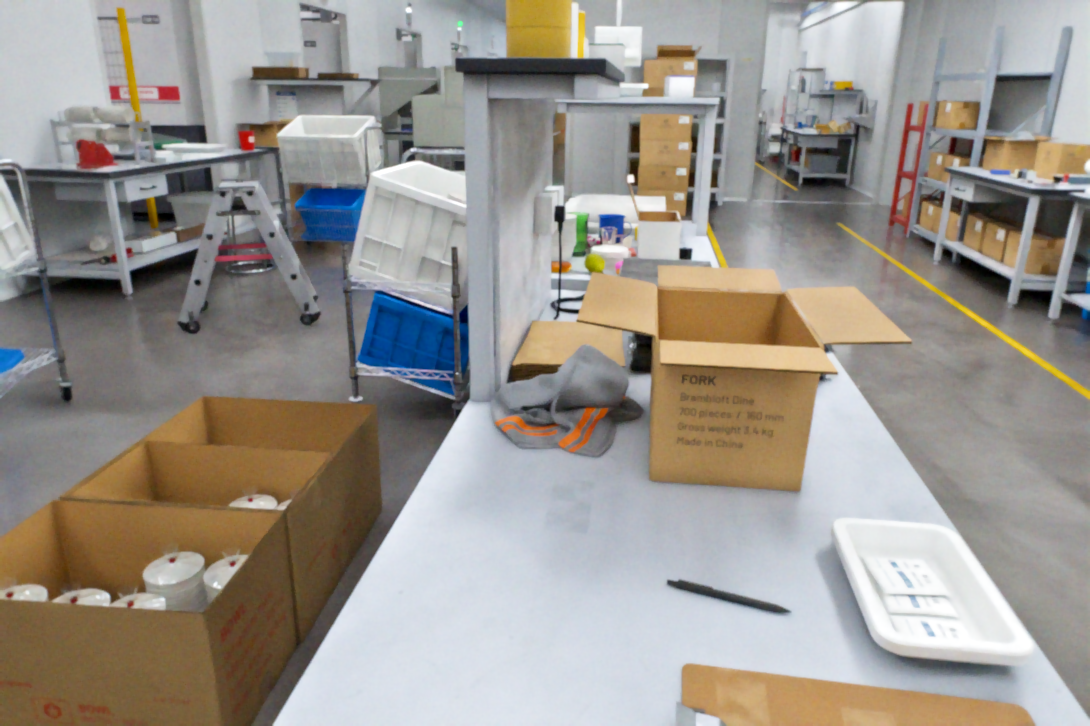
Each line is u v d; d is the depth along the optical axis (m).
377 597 0.872
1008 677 0.761
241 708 1.534
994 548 2.237
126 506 1.727
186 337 4.081
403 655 0.782
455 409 2.984
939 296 5.084
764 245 6.771
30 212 2.949
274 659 1.683
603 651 0.791
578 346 1.615
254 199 4.057
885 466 1.194
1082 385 3.522
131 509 1.728
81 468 2.656
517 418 1.292
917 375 3.629
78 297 4.847
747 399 1.076
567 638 0.809
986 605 0.816
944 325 4.434
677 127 8.073
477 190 1.303
